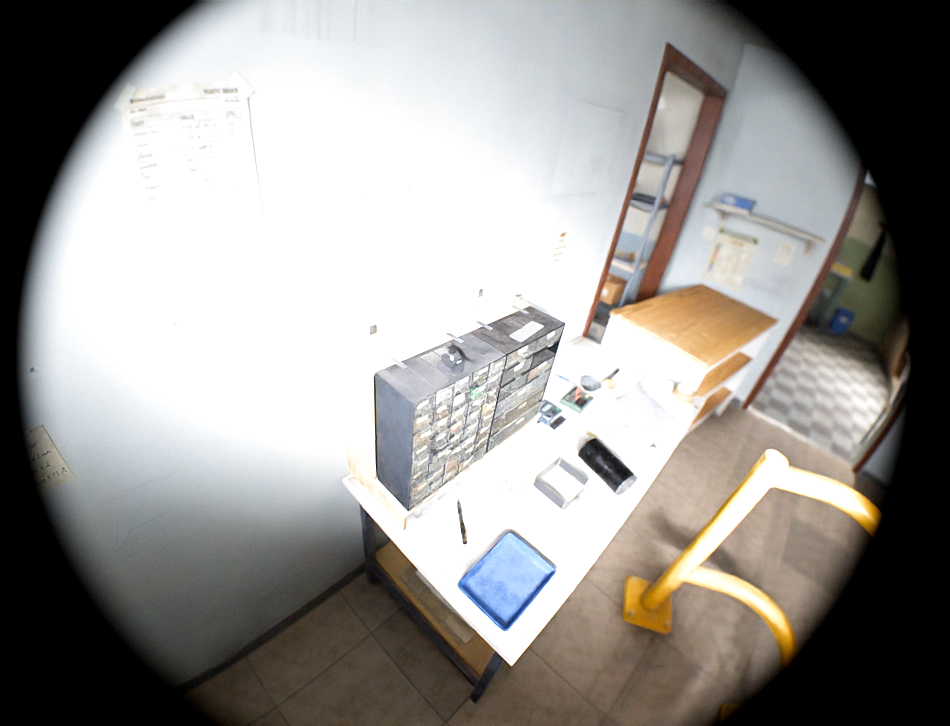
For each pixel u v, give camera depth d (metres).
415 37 0.768
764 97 2.284
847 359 4.245
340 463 1.272
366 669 1.411
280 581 1.332
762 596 1.388
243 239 0.728
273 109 0.653
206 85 0.555
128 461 0.746
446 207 1.078
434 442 1.049
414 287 1.136
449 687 1.393
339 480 1.311
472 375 1.014
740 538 2.077
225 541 1.053
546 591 1.048
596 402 1.783
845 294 4.841
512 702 1.366
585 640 1.586
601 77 1.291
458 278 1.262
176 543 0.927
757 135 2.417
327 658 1.423
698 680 1.443
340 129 0.762
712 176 2.730
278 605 1.393
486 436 1.283
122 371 0.668
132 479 0.769
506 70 0.986
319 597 1.562
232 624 1.242
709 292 2.774
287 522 1.215
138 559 0.856
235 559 1.115
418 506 1.137
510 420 1.366
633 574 1.864
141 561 0.865
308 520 1.289
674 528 2.111
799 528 2.147
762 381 2.951
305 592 1.487
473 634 1.398
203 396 0.818
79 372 0.607
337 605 1.604
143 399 0.720
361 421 1.088
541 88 1.112
